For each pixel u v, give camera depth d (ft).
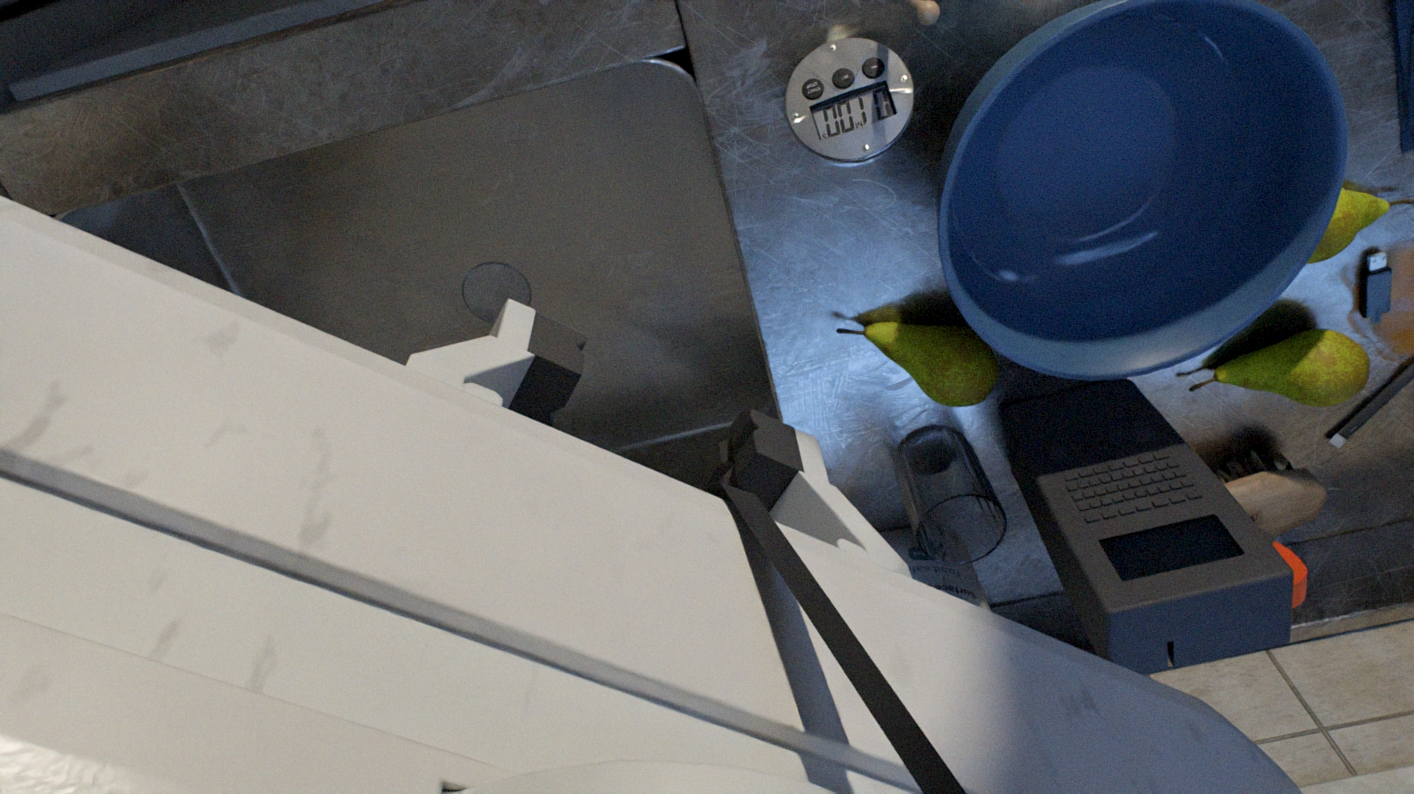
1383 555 2.805
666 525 0.405
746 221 2.330
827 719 0.363
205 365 0.343
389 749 0.264
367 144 2.835
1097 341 2.270
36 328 0.318
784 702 0.358
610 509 0.395
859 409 2.609
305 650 0.285
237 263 2.998
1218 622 2.003
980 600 2.626
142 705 0.239
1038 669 0.464
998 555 2.886
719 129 2.217
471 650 0.316
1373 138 2.300
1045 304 2.337
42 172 2.193
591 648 0.331
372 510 0.330
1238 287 2.177
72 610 0.259
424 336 3.152
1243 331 2.545
